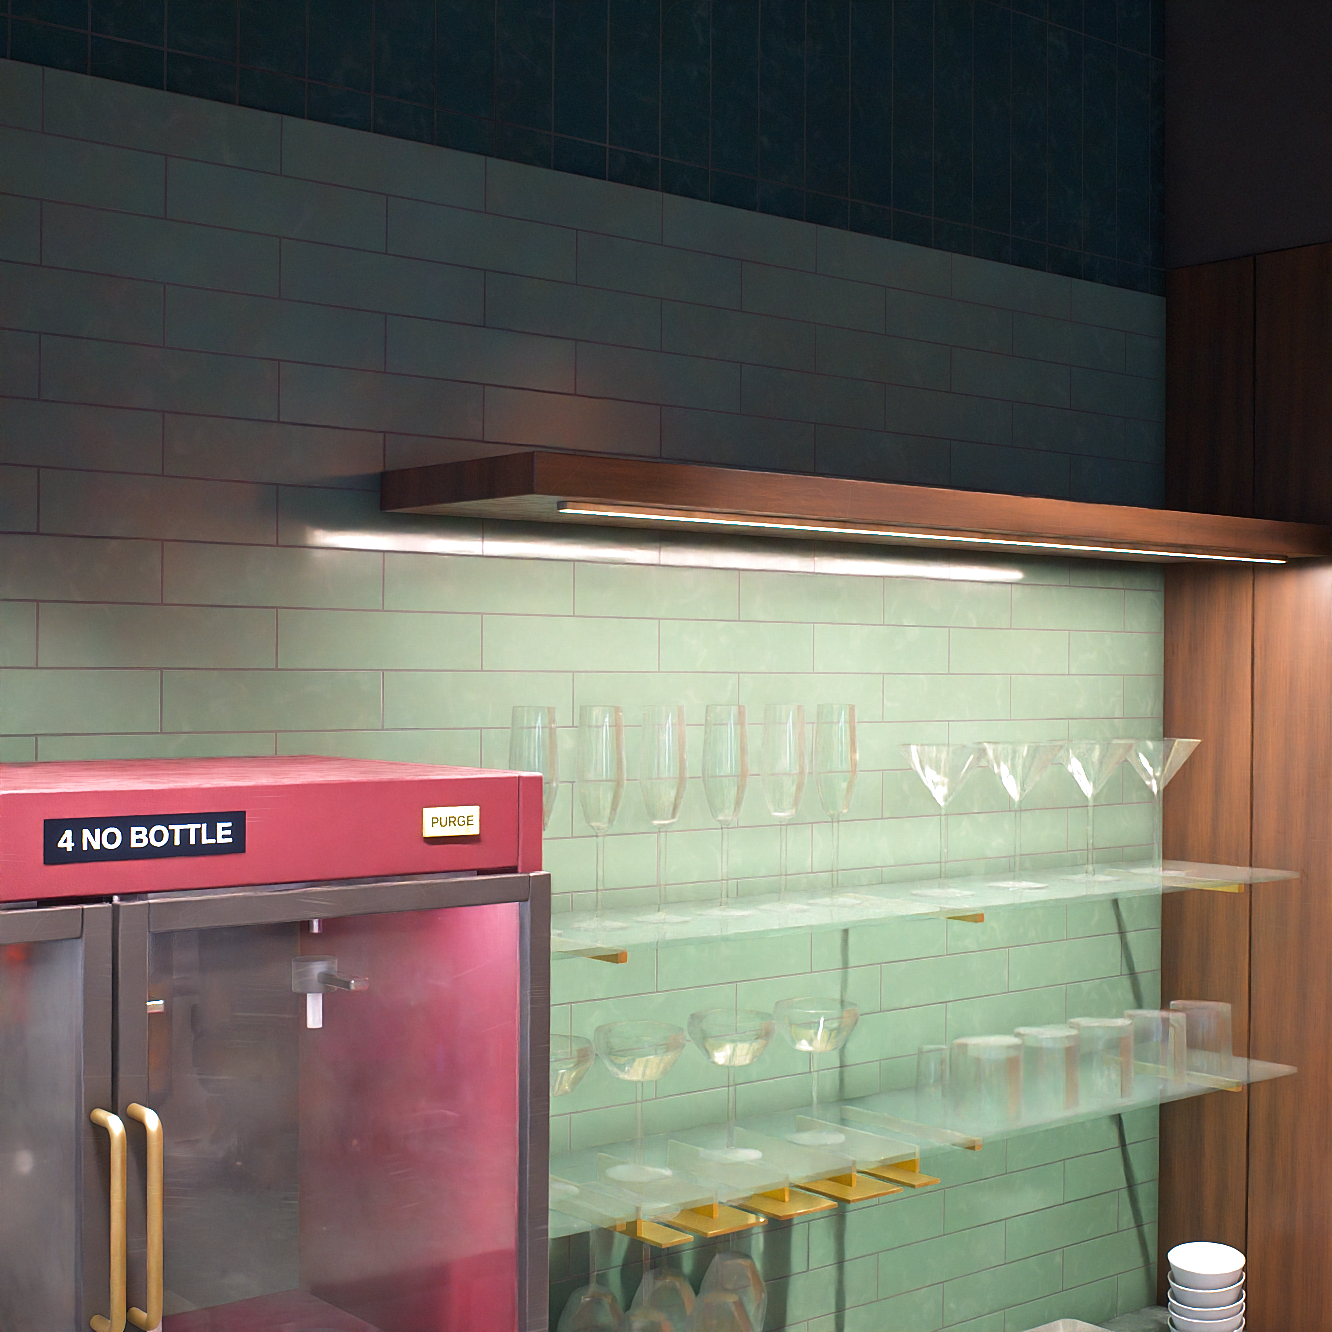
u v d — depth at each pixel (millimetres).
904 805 2475
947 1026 2528
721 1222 2003
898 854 2469
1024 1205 2627
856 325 2417
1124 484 2755
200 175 1860
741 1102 2303
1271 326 2682
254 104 1900
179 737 1850
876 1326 2449
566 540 2137
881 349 2445
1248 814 2707
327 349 1948
